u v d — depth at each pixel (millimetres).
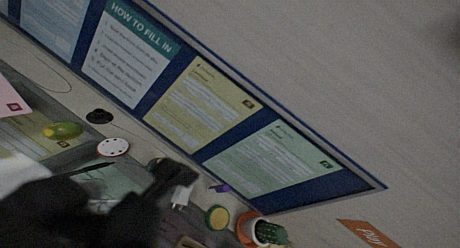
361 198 377
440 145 235
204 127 390
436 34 172
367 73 221
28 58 415
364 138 282
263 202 440
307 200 391
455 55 175
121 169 446
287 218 636
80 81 449
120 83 412
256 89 310
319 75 251
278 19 230
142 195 164
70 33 392
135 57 365
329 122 293
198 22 289
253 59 285
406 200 322
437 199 290
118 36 355
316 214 516
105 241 104
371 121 258
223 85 329
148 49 346
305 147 332
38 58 429
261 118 335
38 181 112
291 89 287
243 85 307
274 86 299
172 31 314
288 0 211
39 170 322
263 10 231
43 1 376
